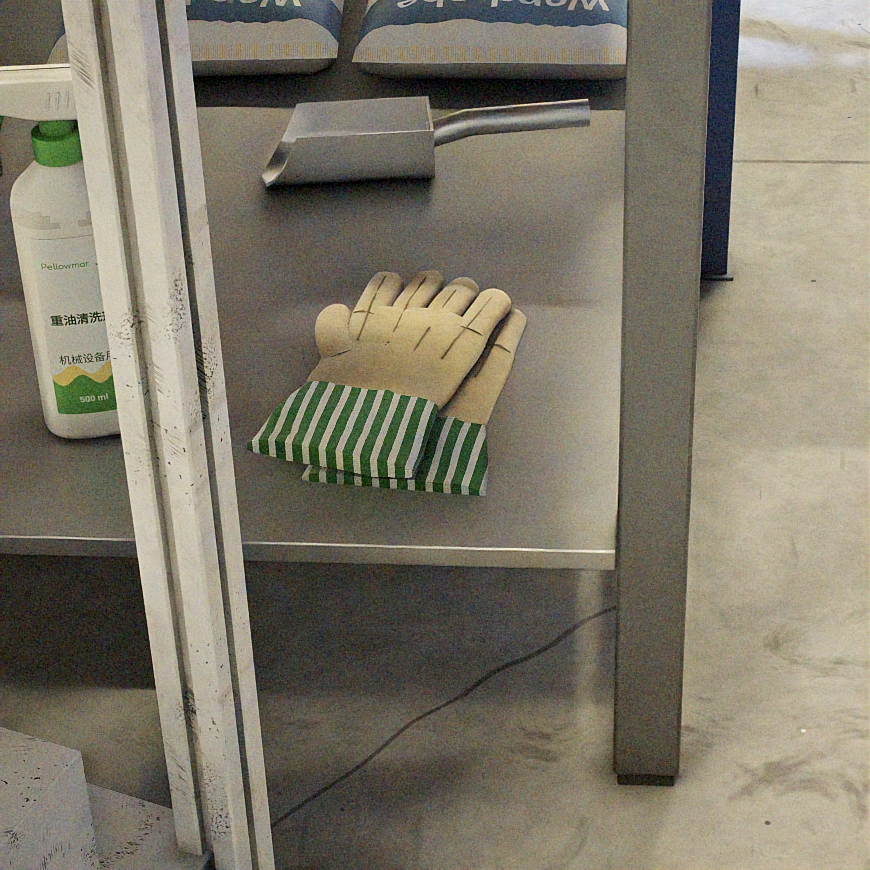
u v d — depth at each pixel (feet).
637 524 4.441
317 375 4.958
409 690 5.157
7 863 3.654
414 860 4.698
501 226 5.660
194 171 3.307
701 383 6.213
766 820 4.765
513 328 5.189
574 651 5.256
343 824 4.795
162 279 3.312
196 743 3.911
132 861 4.043
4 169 6.015
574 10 6.843
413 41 6.808
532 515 4.615
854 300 6.563
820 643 5.252
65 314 4.704
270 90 6.989
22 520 4.657
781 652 5.229
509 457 4.794
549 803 4.829
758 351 6.343
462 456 4.756
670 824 4.764
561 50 6.765
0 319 5.350
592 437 4.848
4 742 3.833
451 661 5.239
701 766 4.912
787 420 6.044
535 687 5.151
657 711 4.722
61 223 4.583
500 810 4.816
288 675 5.215
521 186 5.839
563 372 5.073
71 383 4.804
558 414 4.928
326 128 5.993
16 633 5.379
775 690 5.116
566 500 4.655
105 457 4.843
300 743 5.016
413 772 4.925
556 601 5.416
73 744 5.038
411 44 6.808
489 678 5.183
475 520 4.606
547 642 5.286
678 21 3.814
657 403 4.270
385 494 4.694
